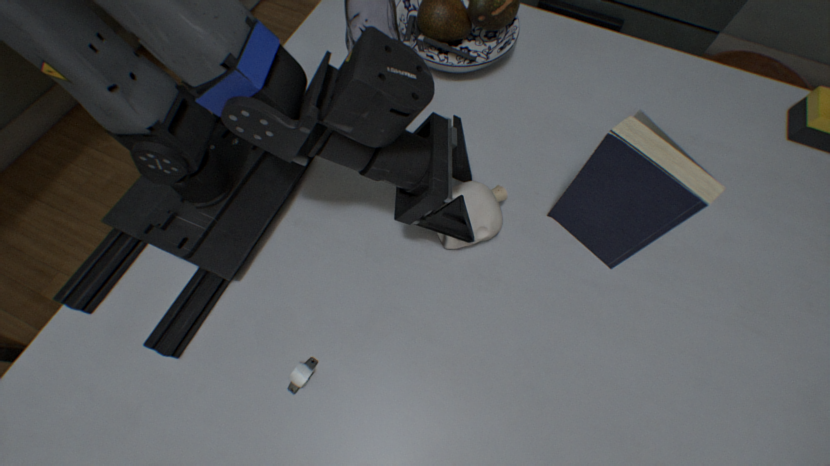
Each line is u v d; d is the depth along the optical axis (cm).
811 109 57.1
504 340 45.6
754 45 162.3
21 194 132.5
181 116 36.5
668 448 41.3
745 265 50.6
